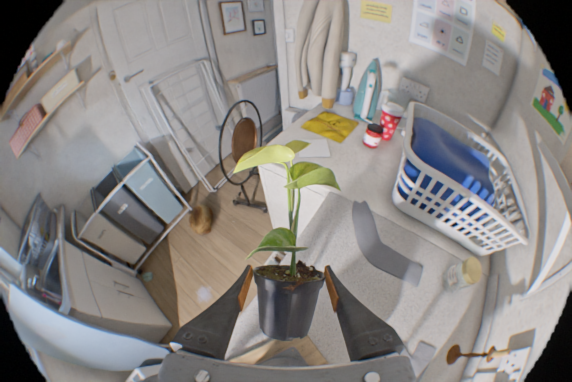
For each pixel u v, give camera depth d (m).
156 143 1.194
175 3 0.582
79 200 0.777
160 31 0.678
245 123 1.152
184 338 0.057
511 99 0.229
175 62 0.953
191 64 1.080
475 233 0.288
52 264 0.371
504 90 0.253
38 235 0.309
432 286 0.317
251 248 1.354
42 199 0.414
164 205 1.255
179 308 1.067
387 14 0.411
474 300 0.257
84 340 0.246
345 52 0.627
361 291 0.341
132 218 1.019
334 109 0.805
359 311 0.079
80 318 0.309
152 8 0.483
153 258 1.308
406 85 0.623
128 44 0.555
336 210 0.467
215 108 1.550
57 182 0.552
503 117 0.320
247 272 0.125
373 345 0.055
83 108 0.566
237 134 1.092
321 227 0.441
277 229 0.147
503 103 0.298
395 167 0.552
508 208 0.280
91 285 0.526
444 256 0.354
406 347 0.246
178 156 1.454
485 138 0.492
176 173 1.510
